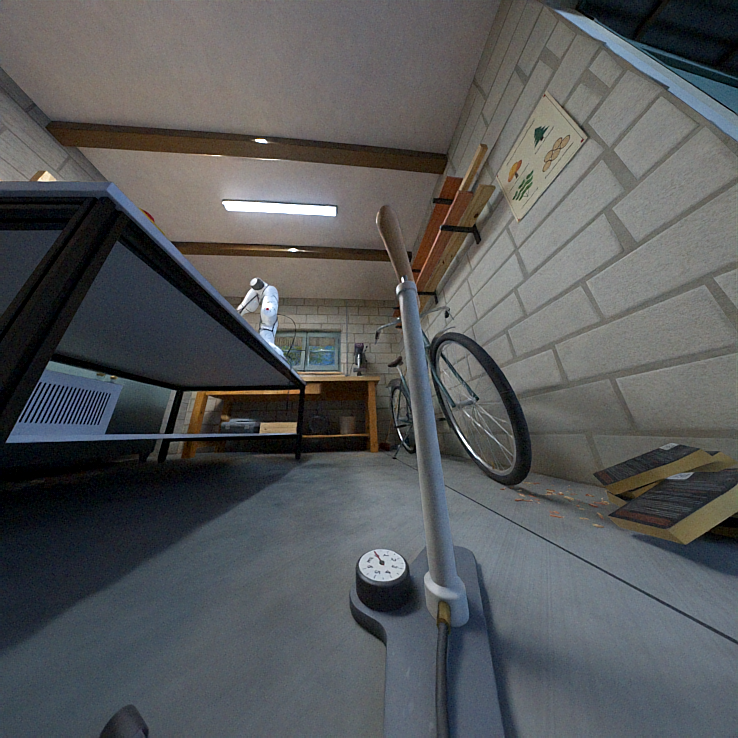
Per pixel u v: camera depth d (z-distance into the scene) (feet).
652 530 0.982
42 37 3.370
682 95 1.562
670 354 1.580
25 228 1.203
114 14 3.222
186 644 0.627
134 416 4.990
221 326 2.674
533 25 2.683
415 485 2.464
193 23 3.342
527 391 2.923
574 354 2.292
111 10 3.188
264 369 4.518
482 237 3.864
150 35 3.424
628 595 0.747
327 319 10.448
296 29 3.446
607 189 1.959
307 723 0.446
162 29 3.377
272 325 4.560
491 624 0.667
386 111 4.443
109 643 0.630
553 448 2.534
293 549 1.164
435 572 0.700
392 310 11.003
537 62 2.646
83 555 1.116
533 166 2.735
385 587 0.706
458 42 3.618
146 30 3.377
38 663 0.570
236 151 4.767
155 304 2.169
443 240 4.291
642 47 2.447
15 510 1.830
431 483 0.787
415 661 0.527
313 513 1.695
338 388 8.388
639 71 1.708
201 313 2.370
